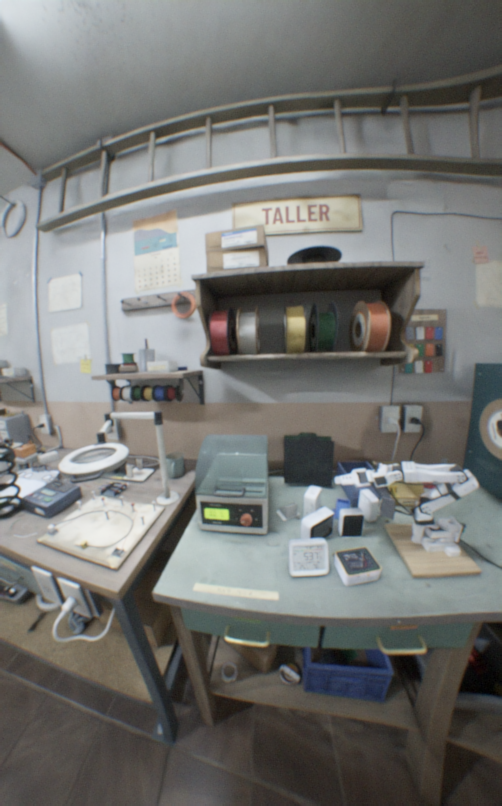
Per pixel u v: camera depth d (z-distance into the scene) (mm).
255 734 526
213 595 414
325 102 672
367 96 631
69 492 655
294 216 821
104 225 944
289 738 517
